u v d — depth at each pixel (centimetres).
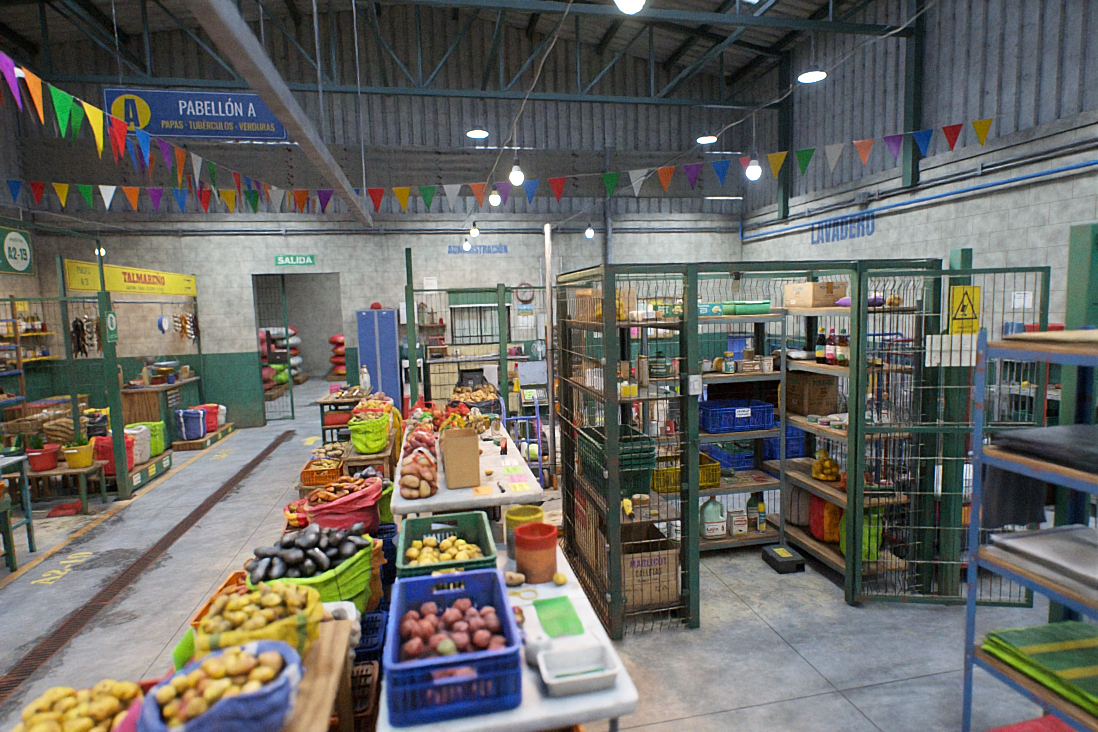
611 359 313.1
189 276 892.3
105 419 655.0
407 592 204.7
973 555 222.7
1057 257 550.6
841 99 837.8
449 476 292.4
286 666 159.2
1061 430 215.5
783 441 425.0
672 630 336.9
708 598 371.6
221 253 927.8
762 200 1044.4
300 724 160.1
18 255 467.4
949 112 669.2
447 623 193.7
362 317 934.8
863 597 352.3
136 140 894.8
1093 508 503.4
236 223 928.1
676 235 1072.5
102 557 462.2
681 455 333.6
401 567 214.9
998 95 611.1
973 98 637.3
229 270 932.3
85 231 888.6
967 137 650.6
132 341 914.4
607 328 311.1
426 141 982.4
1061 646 213.6
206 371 939.0
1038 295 569.5
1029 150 571.1
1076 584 190.5
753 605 361.6
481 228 998.9
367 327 937.6
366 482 415.4
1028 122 580.9
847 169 831.6
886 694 277.9
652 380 401.5
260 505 574.9
